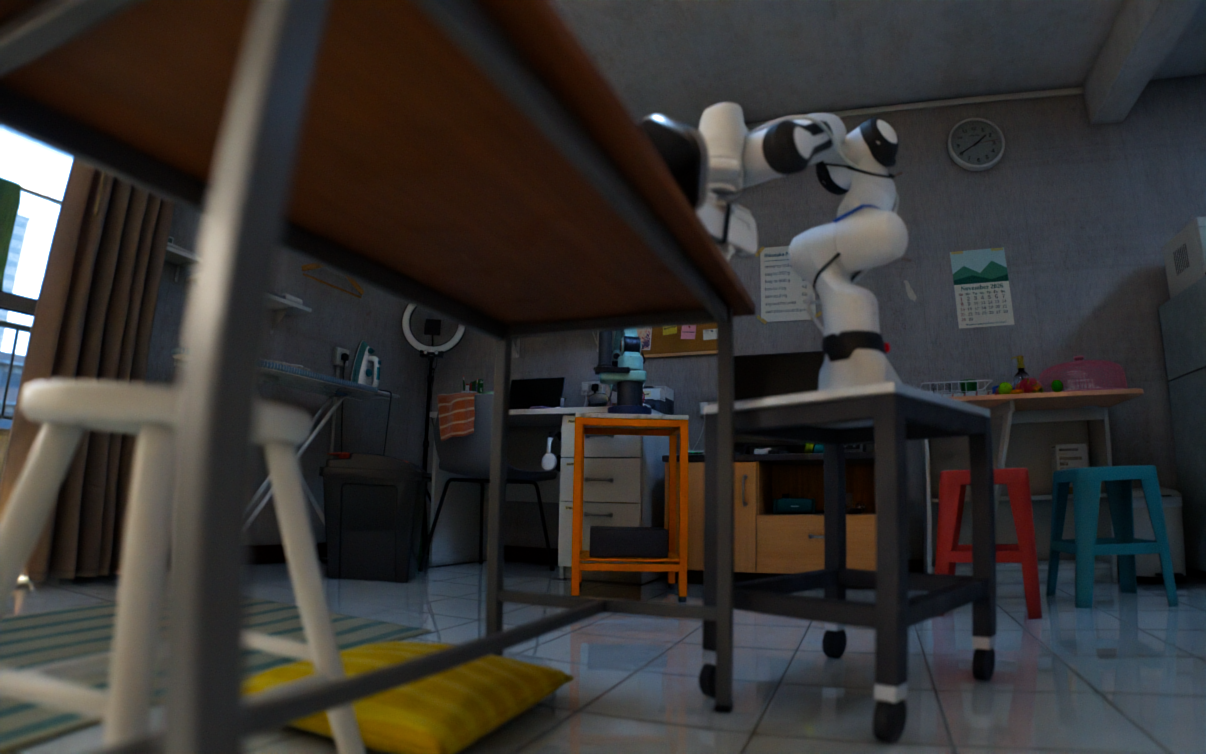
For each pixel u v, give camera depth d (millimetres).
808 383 2925
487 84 529
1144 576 2226
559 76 520
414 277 1035
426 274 1021
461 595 2236
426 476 2607
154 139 578
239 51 460
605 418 2335
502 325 1316
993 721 934
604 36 2747
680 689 1192
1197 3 2005
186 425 232
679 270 897
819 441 1434
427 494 3416
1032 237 2839
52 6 375
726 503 1113
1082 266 2738
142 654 437
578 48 498
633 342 2543
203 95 514
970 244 2937
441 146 630
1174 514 2215
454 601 2102
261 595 1900
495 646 815
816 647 1528
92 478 1822
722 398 1147
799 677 1264
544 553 3404
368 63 491
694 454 2876
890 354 2990
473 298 1151
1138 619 1599
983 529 1201
